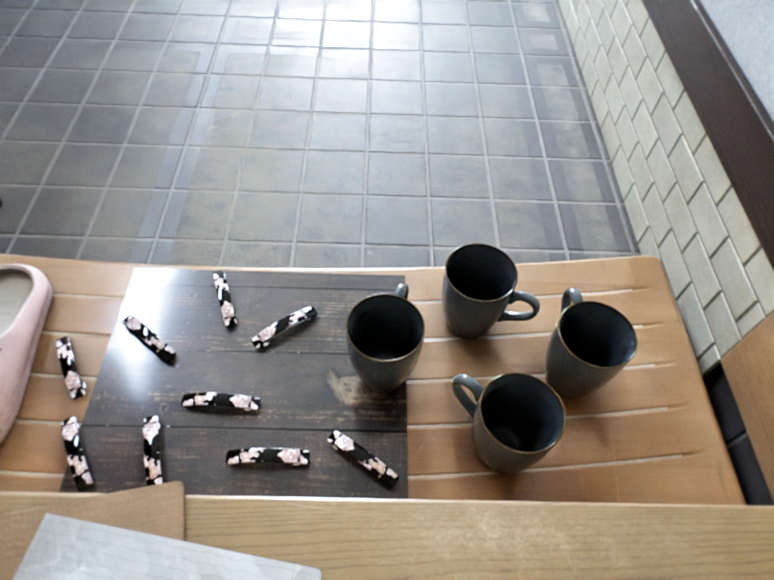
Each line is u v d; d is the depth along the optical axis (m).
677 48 0.834
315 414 0.630
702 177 0.782
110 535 0.421
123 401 0.631
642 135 0.957
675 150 0.850
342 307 0.713
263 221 0.971
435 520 0.440
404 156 1.078
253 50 1.264
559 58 1.287
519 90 1.212
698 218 0.785
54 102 1.136
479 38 1.323
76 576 0.405
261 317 0.701
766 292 0.646
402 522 0.438
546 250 0.956
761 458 0.638
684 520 0.446
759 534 0.442
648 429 0.634
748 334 0.666
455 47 1.298
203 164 1.047
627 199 1.007
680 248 0.829
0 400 0.588
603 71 1.130
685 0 0.815
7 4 1.339
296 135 1.102
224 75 1.209
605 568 0.424
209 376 0.652
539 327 0.708
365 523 0.437
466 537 0.433
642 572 0.423
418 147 1.095
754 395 0.652
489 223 0.986
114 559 0.412
